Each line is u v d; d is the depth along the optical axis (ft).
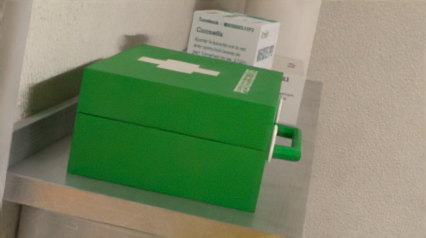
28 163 2.300
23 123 2.295
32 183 2.175
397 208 5.725
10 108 2.013
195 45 3.168
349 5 5.575
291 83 3.675
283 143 3.265
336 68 5.644
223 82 2.465
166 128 2.244
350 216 5.772
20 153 2.285
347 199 5.758
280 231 2.142
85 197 2.162
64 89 2.717
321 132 5.716
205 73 2.582
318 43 5.635
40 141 2.441
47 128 2.483
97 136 2.264
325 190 5.768
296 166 2.913
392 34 5.567
